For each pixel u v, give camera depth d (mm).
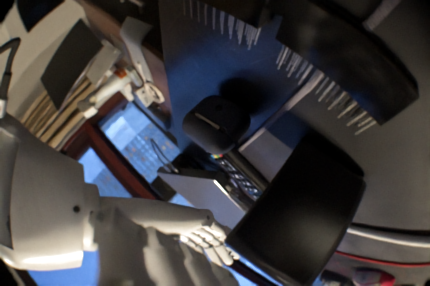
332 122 98
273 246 87
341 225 87
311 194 98
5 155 53
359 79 56
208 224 157
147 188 810
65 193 81
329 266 393
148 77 403
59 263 64
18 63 667
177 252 59
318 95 92
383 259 153
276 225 92
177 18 124
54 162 85
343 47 52
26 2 322
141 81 467
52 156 86
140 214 116
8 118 57
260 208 98
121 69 484
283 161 175
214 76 155
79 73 399
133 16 331
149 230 65
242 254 90
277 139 154
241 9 71
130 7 340
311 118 108
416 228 80
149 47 301
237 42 107
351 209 90
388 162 80
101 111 891
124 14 330
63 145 733
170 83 234
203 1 81
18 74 724
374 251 160
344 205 92
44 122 660
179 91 233
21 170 61
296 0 51
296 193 100
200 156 440
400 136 65
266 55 101
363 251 184
